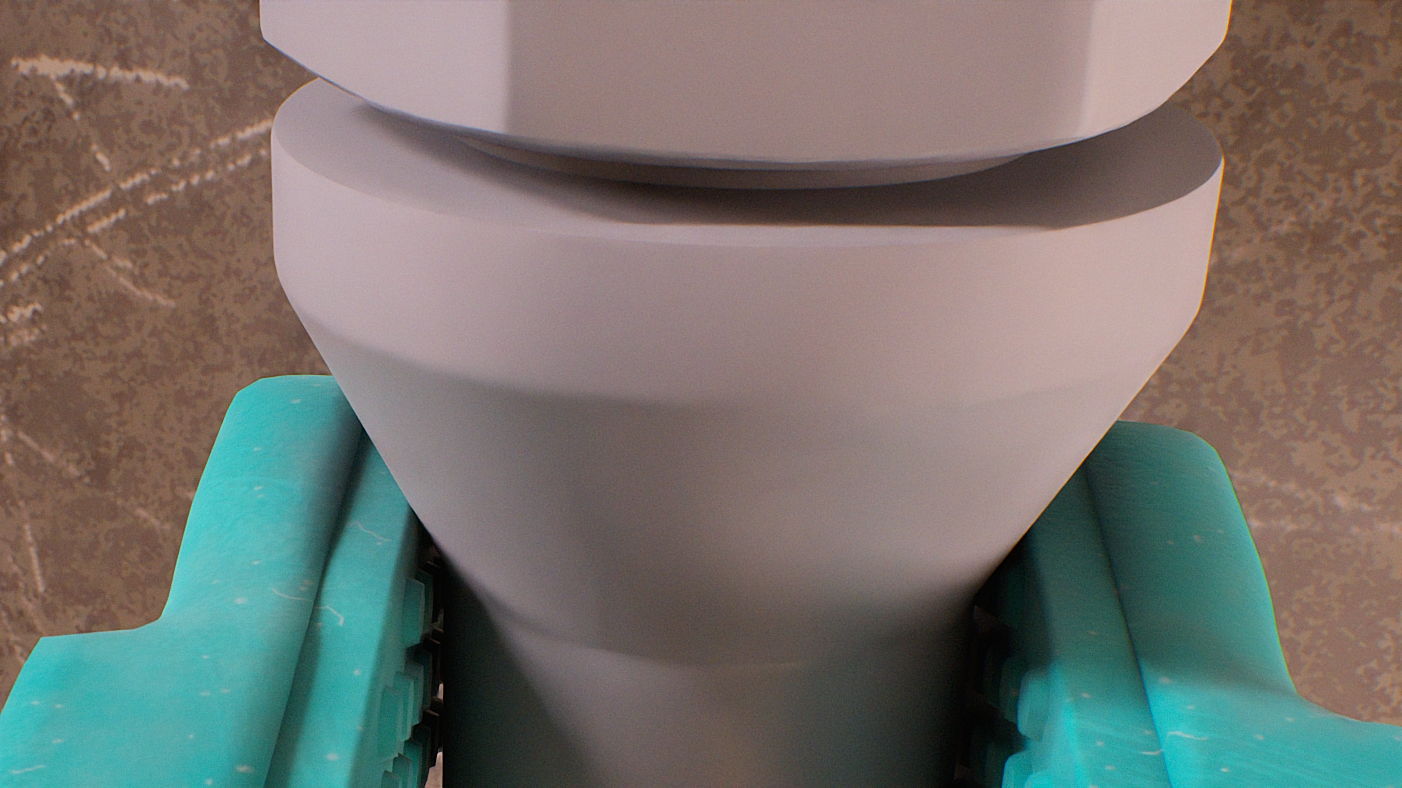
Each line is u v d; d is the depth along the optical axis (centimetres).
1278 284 30.5
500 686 10.1
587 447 8.6
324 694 8.9
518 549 9.3
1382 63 29.2
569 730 9.9
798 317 8.1
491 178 8.8
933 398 8.3
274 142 9.5
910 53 7.9
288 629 9.1
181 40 33.2
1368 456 30.9
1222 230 30.4
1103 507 10.0
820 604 9.2
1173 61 8.8
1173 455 10.4
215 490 10.2
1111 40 8.0
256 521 9.9
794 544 8.9
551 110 8.0
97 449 35.8
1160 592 9.4
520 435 8.7
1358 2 29.0
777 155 8.1
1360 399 30.7
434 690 11.0
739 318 8.1
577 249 8.1
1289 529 31.5
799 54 7.9
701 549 8.9
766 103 8.0
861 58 7.9
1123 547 9.7
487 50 8.0
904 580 9.2
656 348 8.2
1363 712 32.1
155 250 34.4
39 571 36.8
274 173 9.5
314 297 9.2
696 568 9.0
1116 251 8.3
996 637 10.4
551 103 8.0
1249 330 30.8
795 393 8.2
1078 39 7.8
